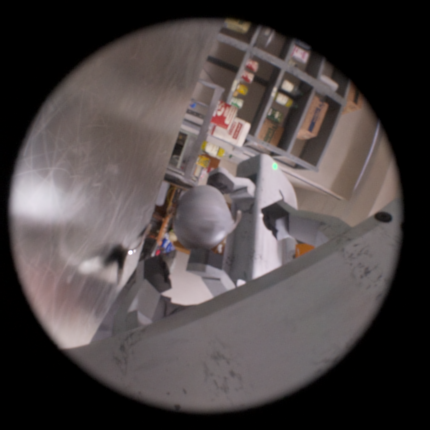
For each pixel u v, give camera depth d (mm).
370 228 62
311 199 2923
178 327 58
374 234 59
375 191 1525
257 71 1708
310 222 88
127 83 102
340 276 53
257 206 151
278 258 163
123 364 52
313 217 87
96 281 178
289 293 56
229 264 150
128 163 157
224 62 1664
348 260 56
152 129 183
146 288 92
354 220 1692
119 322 74
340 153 1958
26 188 60
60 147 72
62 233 96
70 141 77
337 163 1993
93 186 114
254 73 1715
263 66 1691
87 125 84
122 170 151
